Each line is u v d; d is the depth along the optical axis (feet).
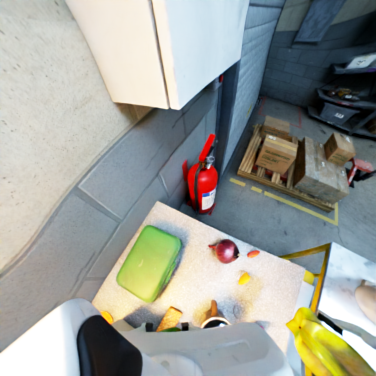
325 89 6.407
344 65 5.143
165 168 1.726
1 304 0.560
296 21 5.141
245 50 2.108
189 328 0.464
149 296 1.078
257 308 1.119
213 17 0.497
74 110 0.600
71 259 0.890
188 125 1.814
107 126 0.830
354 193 4.543
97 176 0.909
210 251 1.468
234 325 0.398
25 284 0.607
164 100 0.609
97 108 0.715
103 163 0.916
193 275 1.356
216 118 2.727
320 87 6.470
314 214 4.364
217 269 1.367
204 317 1.000
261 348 0.261
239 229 4.428
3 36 0.348
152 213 1.752
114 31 0.403
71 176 0.734
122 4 0.332
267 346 0.264
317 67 5.889
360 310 1.254
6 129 0.393
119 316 1.154
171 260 1.241
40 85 0.424
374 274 1.405
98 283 1.287
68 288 0.905
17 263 0.551
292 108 7.993
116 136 0.928
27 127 0.440
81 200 0.853
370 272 1.417
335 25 4.875
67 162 0.681
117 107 0.833
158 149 1.445
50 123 0.519
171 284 1.323
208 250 1.475
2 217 0.456
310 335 0.436
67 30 0.427
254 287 1.233
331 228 4.000
